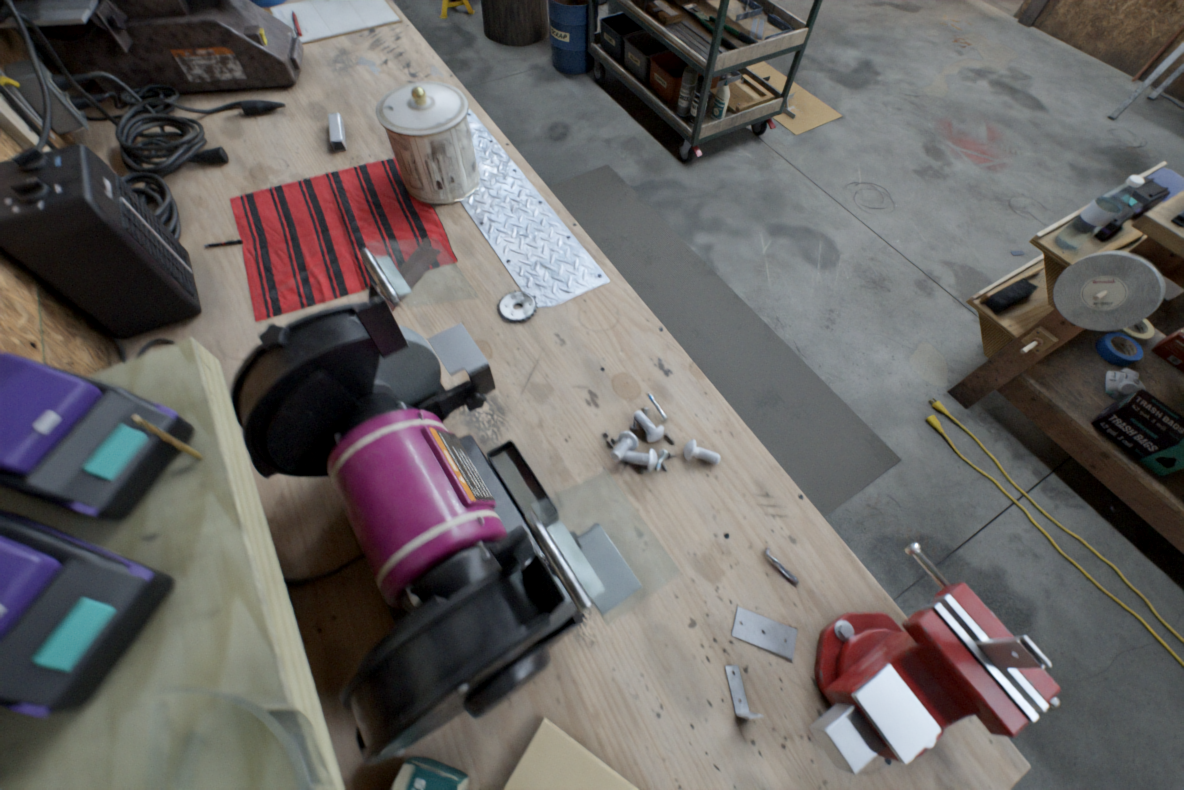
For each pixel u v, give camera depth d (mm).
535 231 960
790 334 1943
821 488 1626
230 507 349
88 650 277
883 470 1665
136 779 273
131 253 703
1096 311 1289
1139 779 1267
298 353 493
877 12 3329
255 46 1084
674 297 2014
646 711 576
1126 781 1264
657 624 622
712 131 2292
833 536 686
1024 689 465
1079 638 1429
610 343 836
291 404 497
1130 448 1477
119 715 287
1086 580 1511
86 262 684
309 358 483
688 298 2014
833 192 2381
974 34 3222
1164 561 1549
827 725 503
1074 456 1587
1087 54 3141
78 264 682
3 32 990
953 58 3059
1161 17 2825
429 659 366
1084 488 1662
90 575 282
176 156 967
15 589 254
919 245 2219
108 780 272
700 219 2254
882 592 651
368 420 530
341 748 549
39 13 918
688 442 725
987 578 1504
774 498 710
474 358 647
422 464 501
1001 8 3424
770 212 2294
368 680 381
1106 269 1241
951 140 2628
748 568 660
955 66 3011
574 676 591
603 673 594
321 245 923
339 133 1052
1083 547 1562
